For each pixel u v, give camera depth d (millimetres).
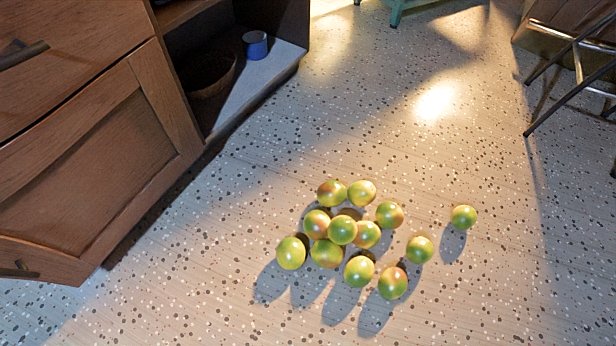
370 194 737
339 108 995
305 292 672
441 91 1059
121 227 606
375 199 809
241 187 827
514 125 977
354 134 934
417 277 687
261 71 925
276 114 977
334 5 1411
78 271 533
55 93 345
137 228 749
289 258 652
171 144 647
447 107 1012
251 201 804
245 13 1024
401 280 618
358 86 1058
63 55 331
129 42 412
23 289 635
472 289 660
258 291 671
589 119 1011
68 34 323
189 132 672
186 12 510
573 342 579
